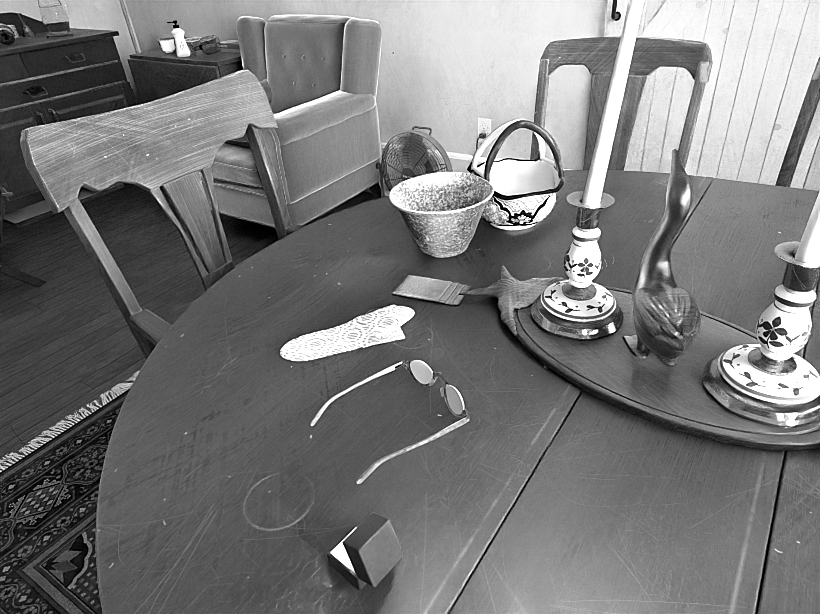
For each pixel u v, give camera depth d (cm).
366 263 102.9
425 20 268.2
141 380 79.2
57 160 98.3
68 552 145.7
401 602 50.7
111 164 106.8
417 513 58.2
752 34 198.7
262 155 133.7
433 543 55.3
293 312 91.0
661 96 222.9
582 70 240.4
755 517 55.6
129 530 59.0
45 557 145.1
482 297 91.0
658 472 60.6
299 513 59.2
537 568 52.6
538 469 61.9
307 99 294.1
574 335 77.6
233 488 62.5
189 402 74.7
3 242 307.9
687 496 58.0
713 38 205.2
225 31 341.3
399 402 72.0
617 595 50.1
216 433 69.6
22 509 158.0
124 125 108.9
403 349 81.1
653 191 120.7
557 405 69.7
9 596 137.1
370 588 52.0
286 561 54.8
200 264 124.8
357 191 291.0
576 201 73.3
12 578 141.0
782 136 207.9
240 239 292.8
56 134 98.4
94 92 329.6
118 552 56.9
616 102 68.0
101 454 172.8
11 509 158.3
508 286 88.8
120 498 62.5
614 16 212.9
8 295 259.5
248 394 75.2
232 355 82.6
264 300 94.6
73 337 227.8
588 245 75.2
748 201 113.6
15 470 170.1
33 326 236.5
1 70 291.5
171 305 243.2
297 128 243.9
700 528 54.9
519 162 116.7
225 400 74.6
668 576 51.2
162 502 61.6
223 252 129.8
